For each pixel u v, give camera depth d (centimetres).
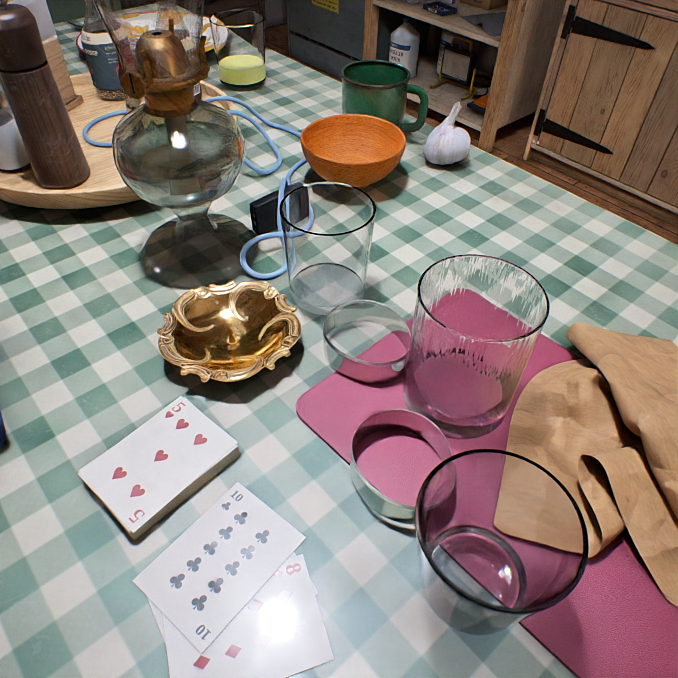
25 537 35.1
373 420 39.4
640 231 59.9
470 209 62.2
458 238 58.3
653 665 30.3
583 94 192.6
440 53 252.0
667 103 173.6
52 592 32.8
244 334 46.9
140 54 38.9
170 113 43.7
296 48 292.6
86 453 39.4
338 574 33.9
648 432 35.1
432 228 59.5
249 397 43.2
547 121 207.6
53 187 57.8
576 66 189.9
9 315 49.0
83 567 33.8
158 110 43.7
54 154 55.5
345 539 35.4
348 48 263.5
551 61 195.8
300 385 44.1
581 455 36.7
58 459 39.0
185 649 30.7
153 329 48.2
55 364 45.2
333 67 277.7
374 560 34.5
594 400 39.9
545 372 44.3
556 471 37.7
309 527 35.9
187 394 43.3
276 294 48.0
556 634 31.4
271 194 56.6
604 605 32.5
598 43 180.9
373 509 36.9
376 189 64.7
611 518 34.5
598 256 56.6
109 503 35.4
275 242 57.2
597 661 30.4
